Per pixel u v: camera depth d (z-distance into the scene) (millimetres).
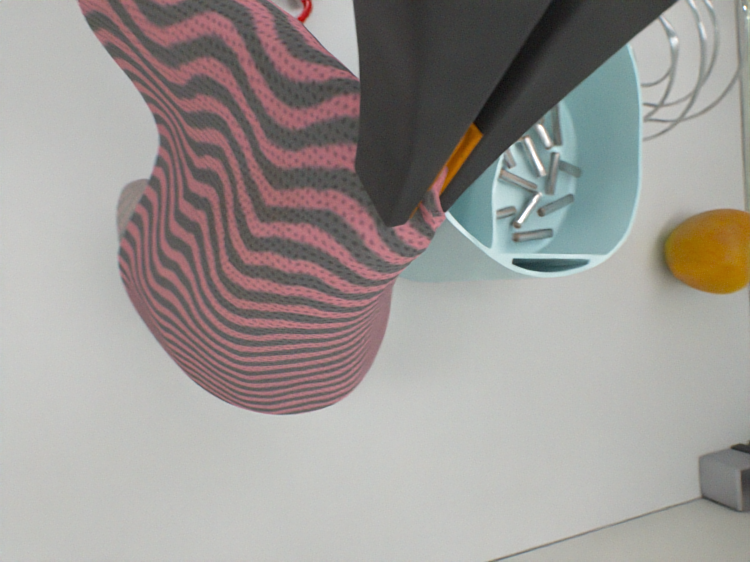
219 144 137
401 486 371
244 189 130
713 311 487
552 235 327
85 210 300
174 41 126
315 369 188
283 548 341
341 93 95
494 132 71
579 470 429
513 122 71
